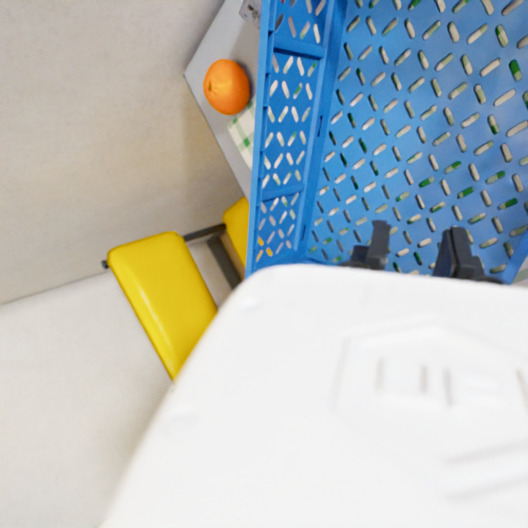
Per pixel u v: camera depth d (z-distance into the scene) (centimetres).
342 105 39.1
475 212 35.6
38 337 112.7
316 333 7.4
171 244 84.0
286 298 8.5
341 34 36.0
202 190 101.3
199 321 85.3
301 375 6.4
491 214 34.9
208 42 46.9
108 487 115.8
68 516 107.3
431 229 39.7
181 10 42.6
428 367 6.4
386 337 7.2
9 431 102.9
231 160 52.9
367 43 35.2
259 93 31.6
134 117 56.7
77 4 36.0
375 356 6.9
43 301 115.8
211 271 161.3
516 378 6.3
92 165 63.4
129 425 124.2
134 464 5.5
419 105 34.7
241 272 169.1
